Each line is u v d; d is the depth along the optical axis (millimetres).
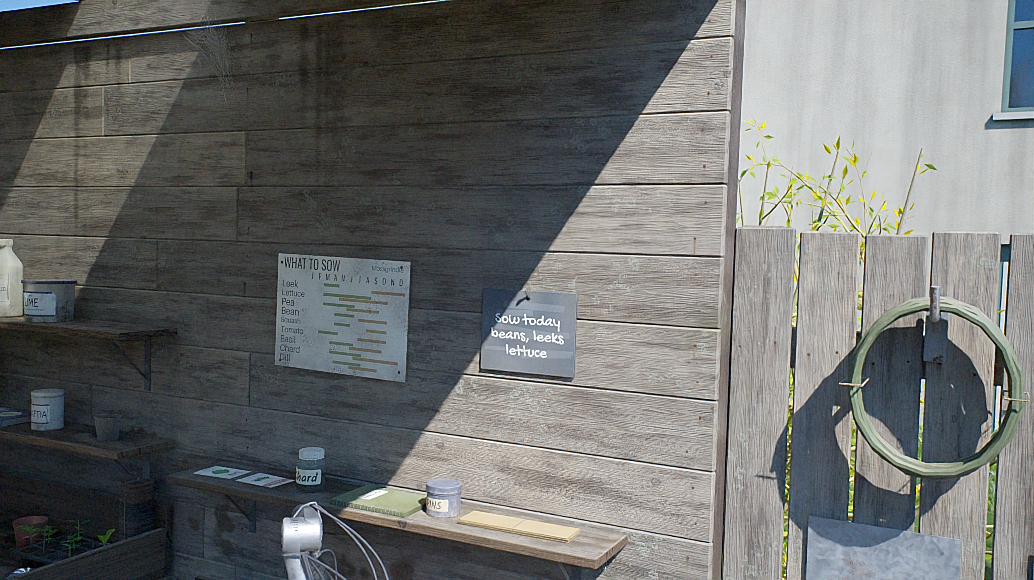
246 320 2452
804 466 1880
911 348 1780
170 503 2604
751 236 1915
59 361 2806
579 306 2002
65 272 2784
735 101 1885
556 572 2046
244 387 2462
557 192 2018
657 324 1923
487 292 2099
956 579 1749
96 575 2369
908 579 1787
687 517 1903
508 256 2080
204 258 2518
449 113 2141
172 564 2607
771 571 1917
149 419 2635
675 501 1914
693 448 1893
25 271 2869
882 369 1805
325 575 2007
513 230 2071
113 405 2702
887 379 1801
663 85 1899
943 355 1742
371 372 2259
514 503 2091
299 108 2348
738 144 1927
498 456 2107
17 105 2861
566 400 2023
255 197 2425
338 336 2303
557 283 2025
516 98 2058
